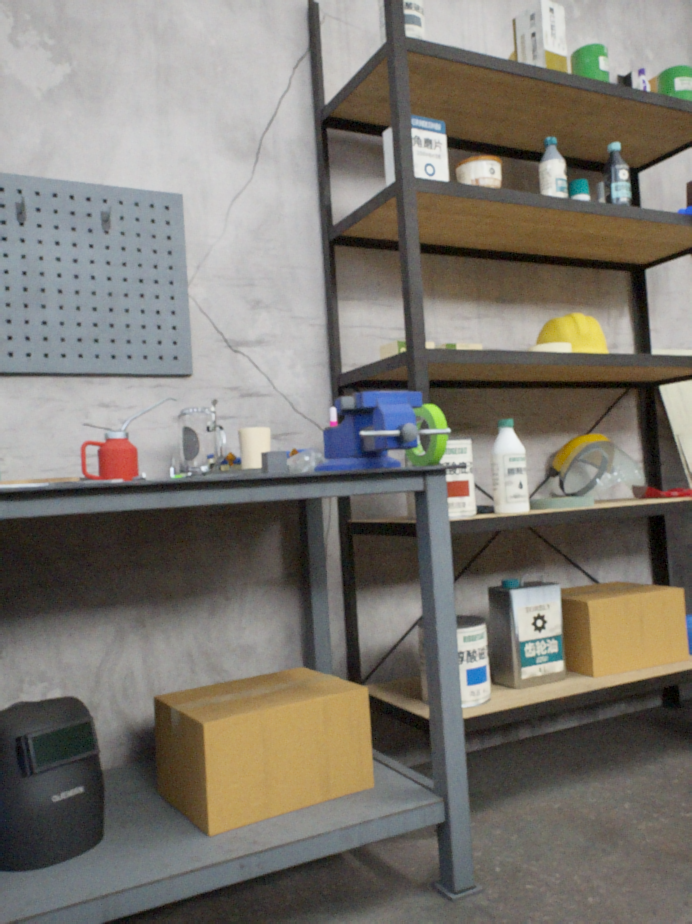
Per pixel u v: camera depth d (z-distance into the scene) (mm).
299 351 2212
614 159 2234
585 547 2631
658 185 2891
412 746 2293
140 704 1960
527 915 1475
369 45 2377
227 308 2125
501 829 1839
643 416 2763
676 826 1805
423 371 1857
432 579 1577
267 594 2125
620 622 2191
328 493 1490
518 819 1887
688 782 2051
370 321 2320
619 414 2737
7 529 1851
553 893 1547
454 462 1934
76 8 1999
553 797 2004
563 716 2545
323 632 2101
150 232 2023
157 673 1983
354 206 2320
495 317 2525
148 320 2006
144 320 2002
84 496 1294
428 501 1582
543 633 2111
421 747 2306
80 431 1937
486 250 2464
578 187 2509
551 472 2489
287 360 2194
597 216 2222
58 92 1966
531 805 1963
